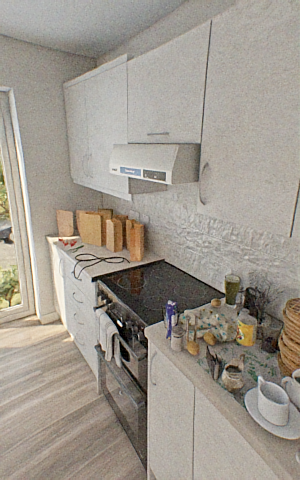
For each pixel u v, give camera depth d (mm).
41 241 2732
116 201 2699
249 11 1018
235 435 991
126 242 2352
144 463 1656
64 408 2050
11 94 2395
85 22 1903
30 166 2521
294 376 1006
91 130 2176
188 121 1306
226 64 1104
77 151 2478
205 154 1249
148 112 1546
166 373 1295
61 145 2615
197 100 1244
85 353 2278
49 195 2665
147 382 1489
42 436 1889
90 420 1964
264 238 1432
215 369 1063
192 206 1825
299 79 906
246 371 1118
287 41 927
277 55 951
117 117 1825
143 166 1416
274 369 1135
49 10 1797
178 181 1271
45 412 2030
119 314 1657
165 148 1289
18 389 2211
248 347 1243
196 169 1309
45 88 2444
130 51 2154
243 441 966
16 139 2560
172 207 1998
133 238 2082
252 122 1044
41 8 1788
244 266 1560
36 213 2643
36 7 1785
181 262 2010
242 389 1041
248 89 1041
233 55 1076
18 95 2357
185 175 1284
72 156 2597
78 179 2568
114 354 1742
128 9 1725
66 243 2440
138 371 1558
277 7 948
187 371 1122
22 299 3028
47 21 1935
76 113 2360
